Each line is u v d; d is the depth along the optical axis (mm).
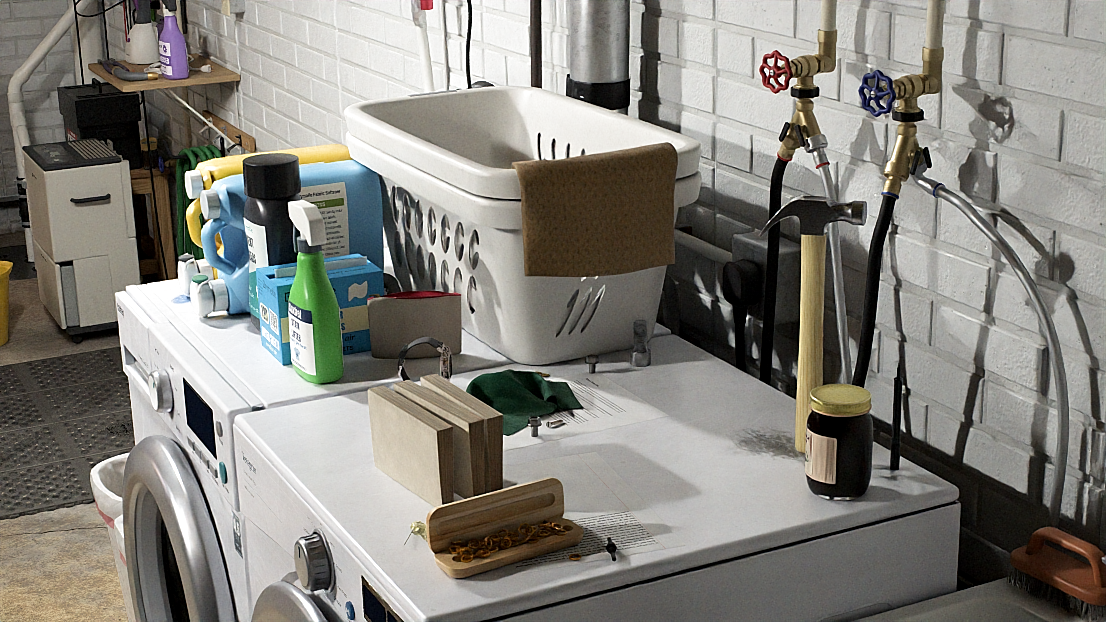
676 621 1929
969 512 2356
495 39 3514
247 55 5130
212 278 2878
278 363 2562
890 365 2468
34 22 7036
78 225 5671
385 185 2806
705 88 2805
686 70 2851
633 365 2513
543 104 2928
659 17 2904
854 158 2475
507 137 2999
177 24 5146
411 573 1884
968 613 2076
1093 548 2021
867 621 2029
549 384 2407
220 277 2794
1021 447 2243
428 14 3813
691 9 2806
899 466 2126
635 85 3016
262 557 2354
